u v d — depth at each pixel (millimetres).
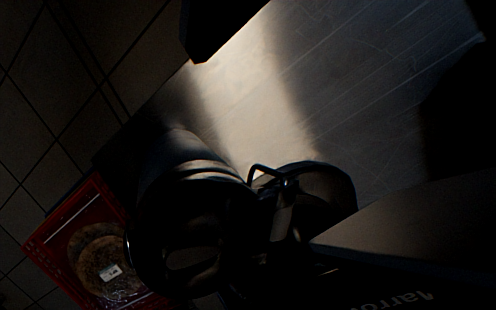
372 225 52
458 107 240
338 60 237
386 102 247
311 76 247
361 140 270
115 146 324
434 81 232
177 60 856
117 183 354
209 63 256
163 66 873
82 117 1024
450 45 217
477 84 227
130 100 954
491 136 237
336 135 271
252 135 287
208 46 53
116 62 892
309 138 278
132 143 318
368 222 54
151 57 865
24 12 860
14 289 1806
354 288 156
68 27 860
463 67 224
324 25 225
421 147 263
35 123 1075
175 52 844
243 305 404
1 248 1578
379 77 238
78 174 1177
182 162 159
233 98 270
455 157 262
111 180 353
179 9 781
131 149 322
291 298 180
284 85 255
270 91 260
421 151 265
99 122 1023
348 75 241
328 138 274
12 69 970
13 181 1269
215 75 261
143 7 794
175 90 276
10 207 1371
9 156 1191
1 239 1531
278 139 284
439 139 256
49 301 1809
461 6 204
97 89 955
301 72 247
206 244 138
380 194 297
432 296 129
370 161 279
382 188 293
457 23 209
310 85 251
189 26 51
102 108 990
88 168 1150
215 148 302
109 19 827
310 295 172
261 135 285
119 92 946
